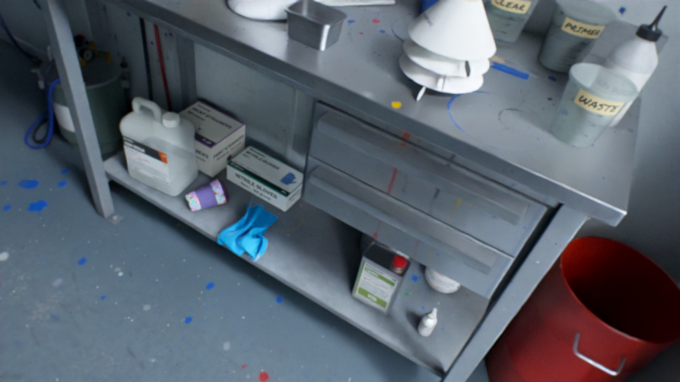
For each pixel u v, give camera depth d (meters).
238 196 1.527
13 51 2.288
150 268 1.513
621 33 0.978
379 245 1.231
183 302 1.442
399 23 0.996
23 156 1.789
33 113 1.978
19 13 2.166
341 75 0.802
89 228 1.591
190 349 1.338
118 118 1.806
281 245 1.406
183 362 1.308
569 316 1.067
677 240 1.185
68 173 1.760
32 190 1.675
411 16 1.034
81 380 1.234
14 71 2.172
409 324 1.273
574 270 1.283
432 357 1.212
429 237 0.853
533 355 1.197
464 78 0.777
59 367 1.249
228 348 1.357
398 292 1.269
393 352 1.424
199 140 1.501
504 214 0.744
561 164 0.706
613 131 0.800
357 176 0.910
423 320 1.223
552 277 1.133
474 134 0.730
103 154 1.861
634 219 1.212
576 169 0.702
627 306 1.243
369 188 0.911
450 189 0.772
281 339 1.401
